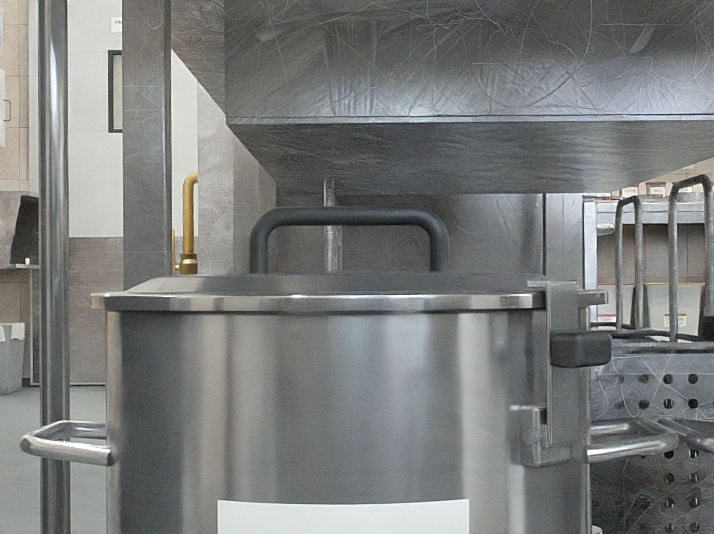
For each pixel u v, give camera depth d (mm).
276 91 1168
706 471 1198
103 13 6298
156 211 1129
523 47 1168
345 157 1488
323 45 1168
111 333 695
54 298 1012
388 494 609
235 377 619
